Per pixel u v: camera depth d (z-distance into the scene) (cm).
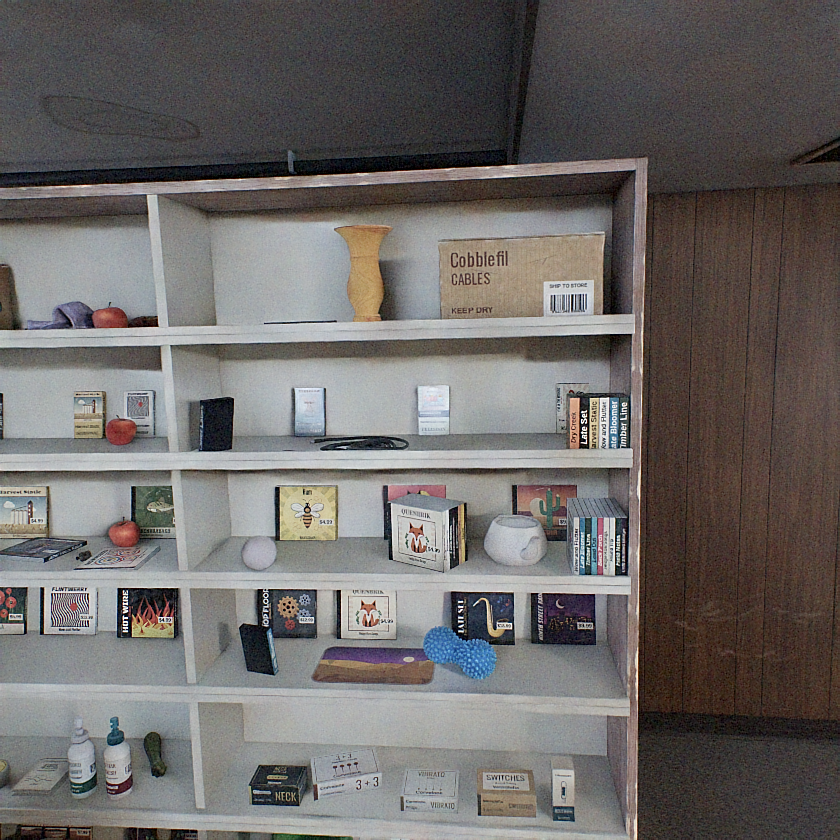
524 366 155.7
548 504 158.1
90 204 144.7
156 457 138.6
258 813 151.6
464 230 152.7
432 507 142.5
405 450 133.3
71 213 156.2
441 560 141.1
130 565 148.1
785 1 102.1
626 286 133.2
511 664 153.2
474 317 130.7
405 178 128.4
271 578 139.8
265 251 158.0
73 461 140.7
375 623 166.1
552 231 150.8
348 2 139.3
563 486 157.7
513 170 126.1
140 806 155.3
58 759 169.1
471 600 162.6
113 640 171.0
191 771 166.2
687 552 288.0
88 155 261.7
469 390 157.8
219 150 257.3
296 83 185.9
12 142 241.7
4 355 168.4
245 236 158.0
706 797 262.9
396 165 257.9
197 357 151.4
